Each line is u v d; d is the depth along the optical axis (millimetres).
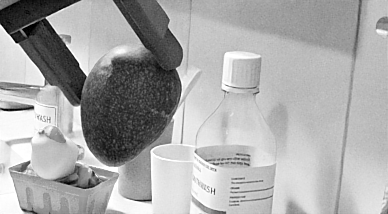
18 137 1197
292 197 832
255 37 869
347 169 756
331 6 759
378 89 713
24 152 1127
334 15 756
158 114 576
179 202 869
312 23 785
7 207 914
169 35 580
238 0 892
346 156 756
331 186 777
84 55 1273
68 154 860
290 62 819
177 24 1012
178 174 858
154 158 870
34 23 593
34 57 590
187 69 999
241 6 888
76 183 874
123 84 564
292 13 811
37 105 1070
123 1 546
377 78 713
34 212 905
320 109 784
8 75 1614
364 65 726
